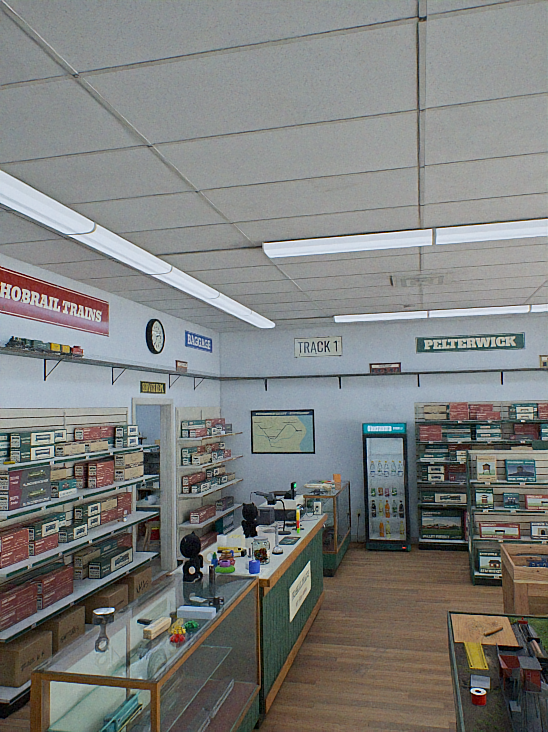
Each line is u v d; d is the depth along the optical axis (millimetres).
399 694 4168
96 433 5651
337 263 5149
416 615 5724
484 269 5493
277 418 9281
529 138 2797
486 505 6720
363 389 9011
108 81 2244
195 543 3643
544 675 2616
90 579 5361
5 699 3960
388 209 3762
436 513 8405
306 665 4663
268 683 3850
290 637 4501
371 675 4469
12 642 4301
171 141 2750
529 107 2505
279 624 4186
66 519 5313
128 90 2309
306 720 3847
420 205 3686
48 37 1976
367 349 9037
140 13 1865
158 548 8705
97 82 2249
